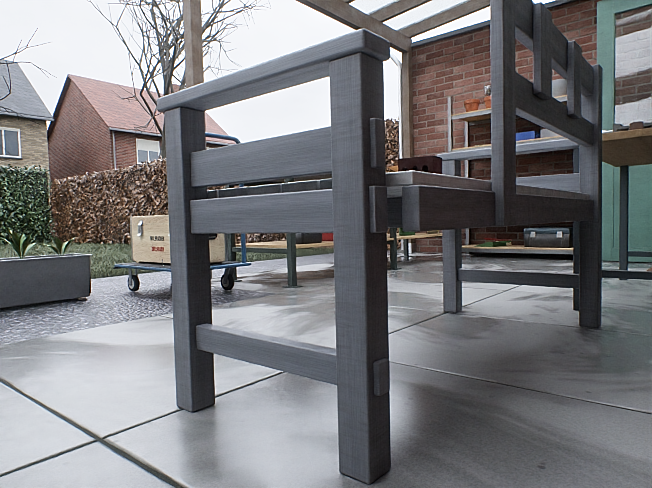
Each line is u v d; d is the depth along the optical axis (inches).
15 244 92.83
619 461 29.37
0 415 39.02
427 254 204.17
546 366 48.28
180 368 39.21
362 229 26.66
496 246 182.61
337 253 27.90
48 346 61.42
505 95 35.28
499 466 29.13
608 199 152.63
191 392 38.45
